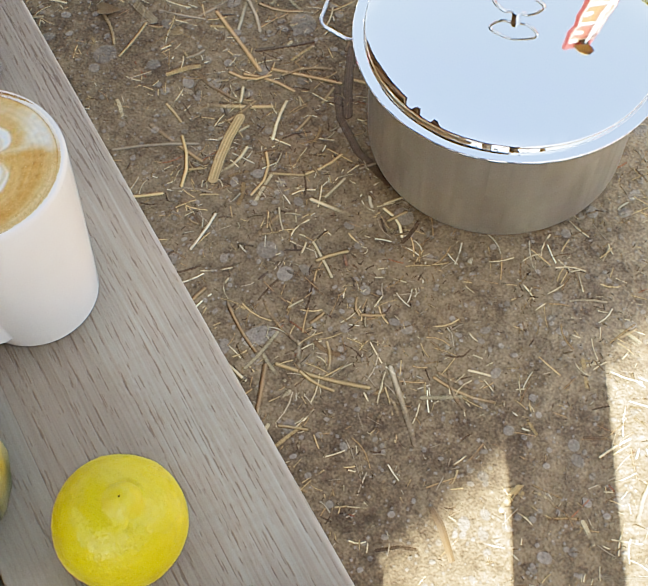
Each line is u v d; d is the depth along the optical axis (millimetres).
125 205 558
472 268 1358
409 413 1265
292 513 481
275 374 1288
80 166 569
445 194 1302
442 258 1365
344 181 1420
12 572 468
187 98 1484
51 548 473
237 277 1350
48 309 487
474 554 1186
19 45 608
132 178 1420
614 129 1198
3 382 510
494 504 1213
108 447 495
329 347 1305
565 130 1183
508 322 1322
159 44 1529
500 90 1199
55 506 427
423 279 1350
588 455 1241
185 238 1377
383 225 1388
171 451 494
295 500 483
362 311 1328
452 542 1192
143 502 413
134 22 1548
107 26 1545
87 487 414
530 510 1210
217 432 499
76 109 587
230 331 1314
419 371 1290
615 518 1206
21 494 484
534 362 1297
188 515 440
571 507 1212
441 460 1237
